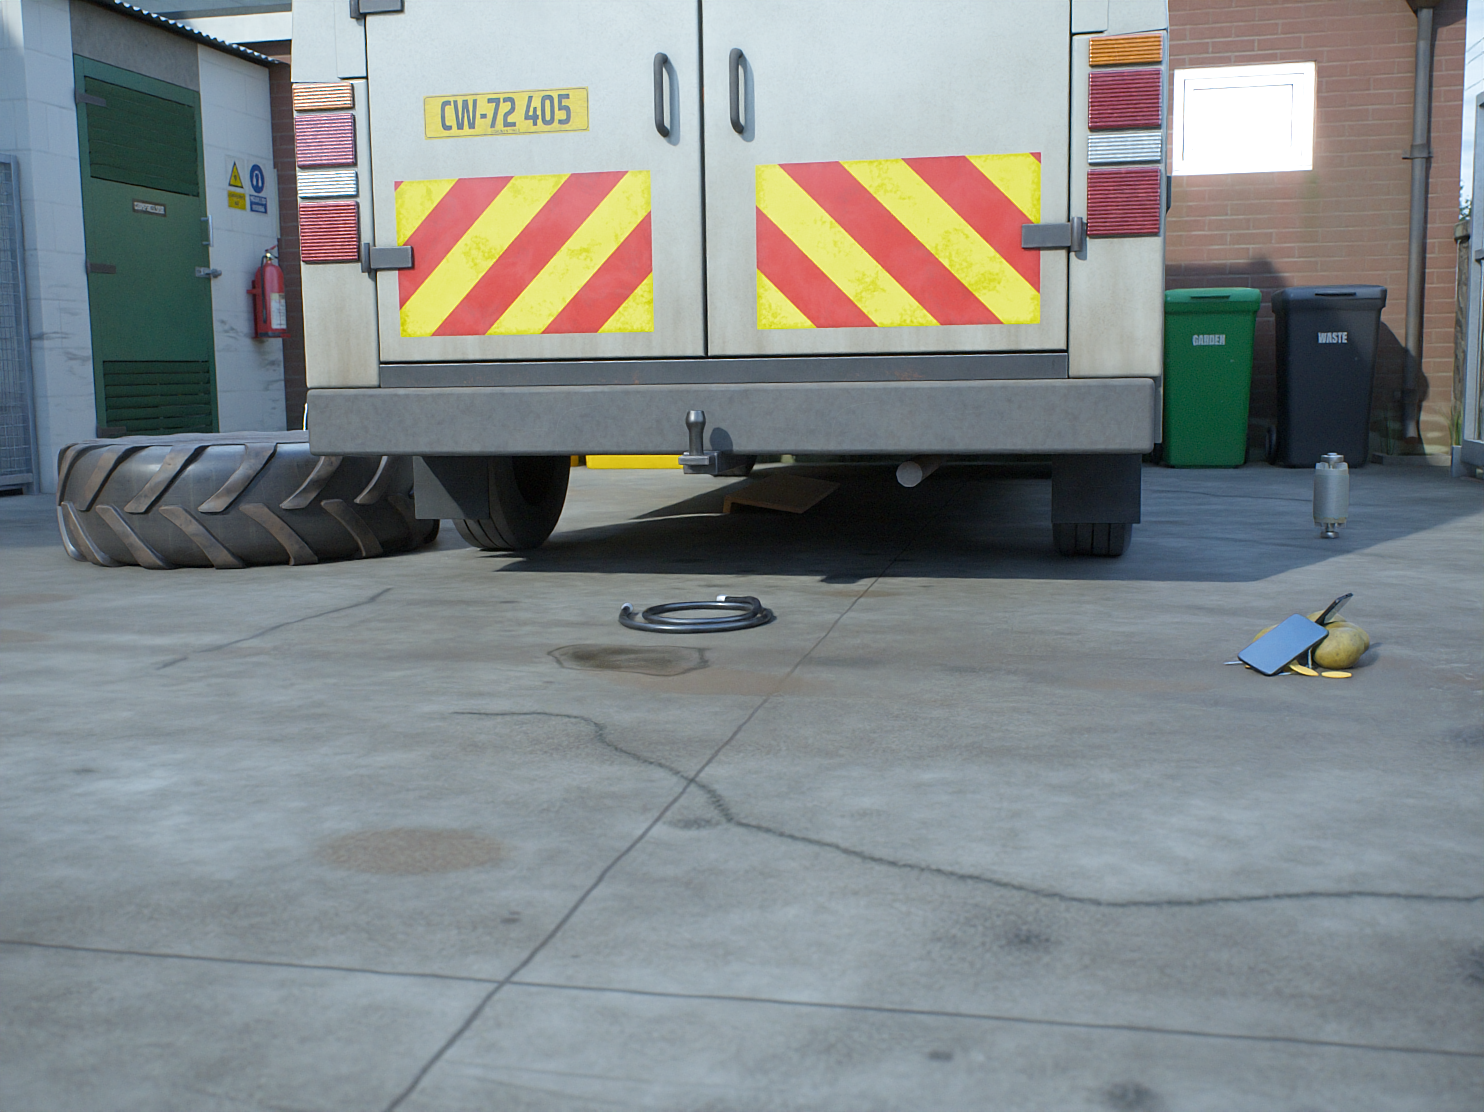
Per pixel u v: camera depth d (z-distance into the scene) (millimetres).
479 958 1406
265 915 1525
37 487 7147
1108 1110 1102
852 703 2442
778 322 3410
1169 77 7943
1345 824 1769
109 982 1364
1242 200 7939
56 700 2563
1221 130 8022
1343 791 1904
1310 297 7314
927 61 3272
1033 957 1388
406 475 4550
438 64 3508
